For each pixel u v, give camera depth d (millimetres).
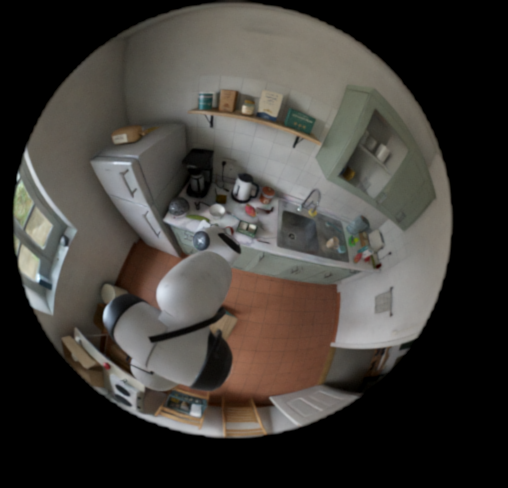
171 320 136
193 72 514
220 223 1020
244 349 1119
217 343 126
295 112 565
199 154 947
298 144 832
